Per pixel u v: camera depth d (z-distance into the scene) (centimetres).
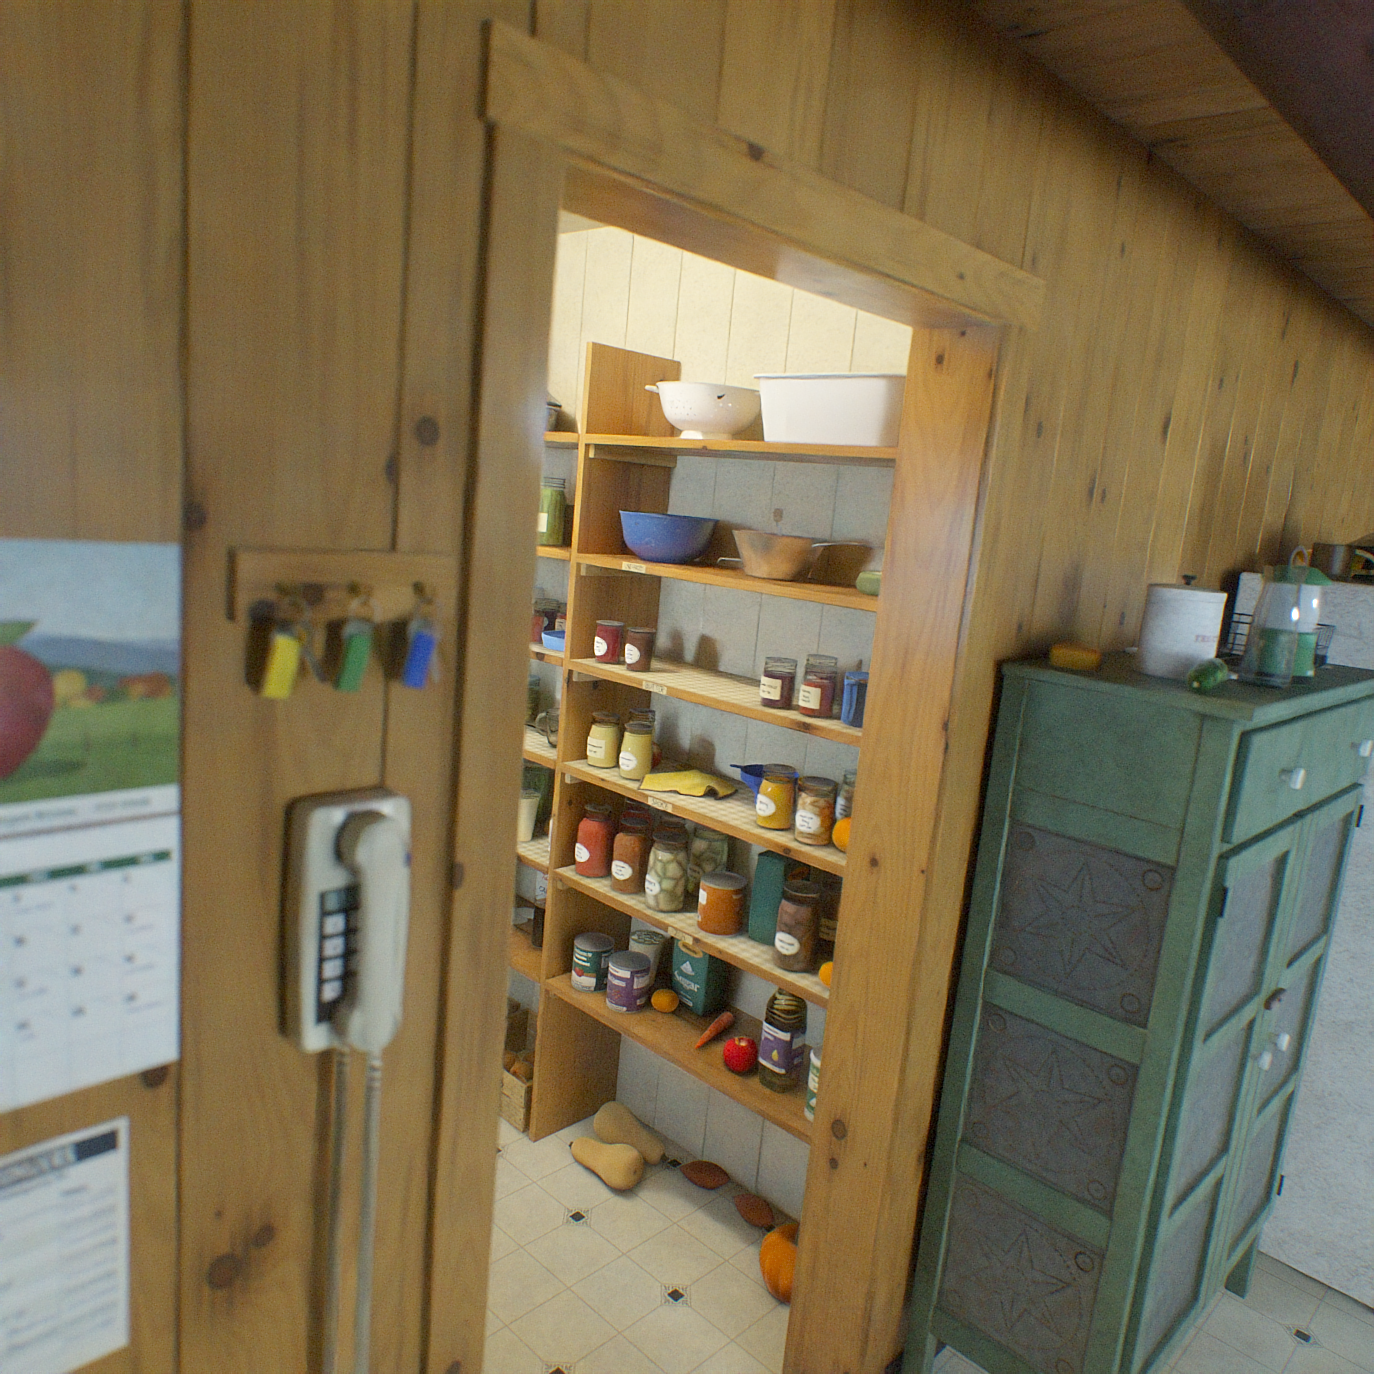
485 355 98.4
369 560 94.1
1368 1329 245.2
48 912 81.2
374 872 92.2
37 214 72.7
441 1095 111.9
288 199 84.5
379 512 95.4
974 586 172.3
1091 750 174.9
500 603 105.0
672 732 280.4
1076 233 177.2
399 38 88.5
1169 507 229.5
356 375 91.4
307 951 94.0
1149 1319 187.2
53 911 81.4
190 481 83.3
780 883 233.0
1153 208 196.2
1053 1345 187.8
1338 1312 249.8
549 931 274.0
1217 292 225.9
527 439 103.5
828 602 206.0
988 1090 193.2
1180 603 179.2
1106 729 172.9
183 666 85.9
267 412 86.5
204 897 90.6
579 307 294.1
